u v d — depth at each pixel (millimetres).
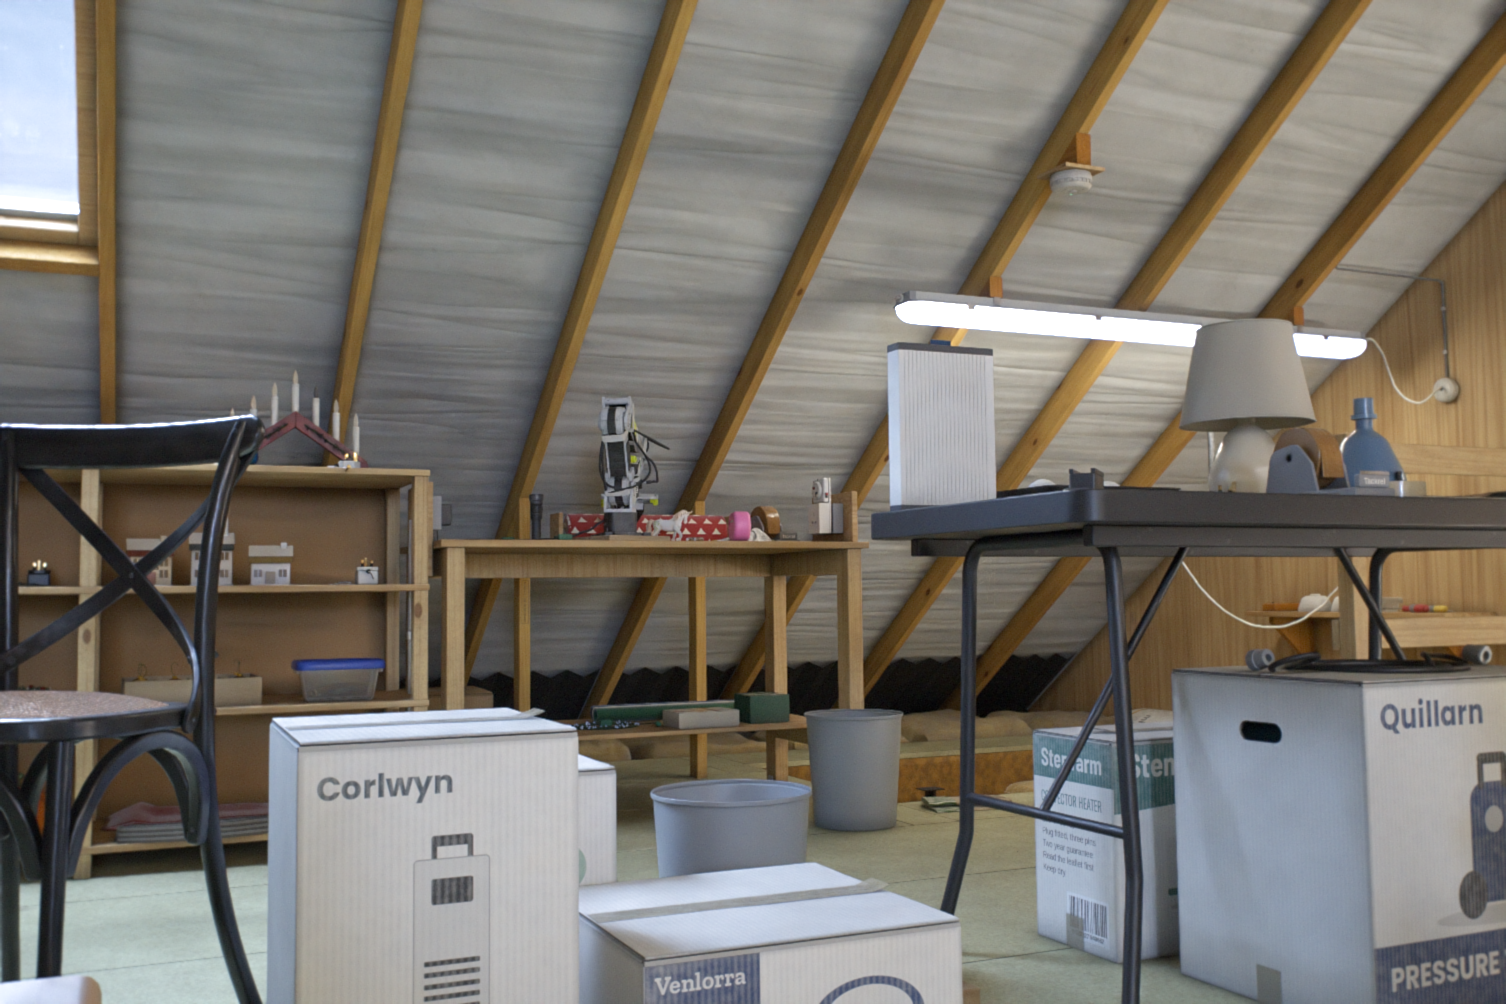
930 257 4120
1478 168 4421
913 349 2335
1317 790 1933
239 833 3141
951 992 1585
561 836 1421
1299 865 1960
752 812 2110
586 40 3249
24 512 3414
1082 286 4396
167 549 2090
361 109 3247
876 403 4614
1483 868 1936
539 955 1404
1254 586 5486
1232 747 2083
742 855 2107
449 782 1378
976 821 3651
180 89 3091
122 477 3332
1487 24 3935
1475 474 3255
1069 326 4208
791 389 4445
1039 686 6615
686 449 4555
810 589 5443
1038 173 3901
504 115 3355
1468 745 1940
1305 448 2204
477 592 4899
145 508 3527
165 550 2091
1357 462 2645
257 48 3057
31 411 3724
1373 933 1844
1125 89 3788
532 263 3750
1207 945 2124
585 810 1895
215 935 2504
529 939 1400
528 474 4305
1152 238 4304
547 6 3154
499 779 1399
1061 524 1897
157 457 2077
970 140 3791
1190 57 3754
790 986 1504
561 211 3635
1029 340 4545
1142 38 3538
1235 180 4045
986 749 5387
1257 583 5471
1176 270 4454
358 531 3740
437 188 3477
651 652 5517
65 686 3425
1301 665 2094
